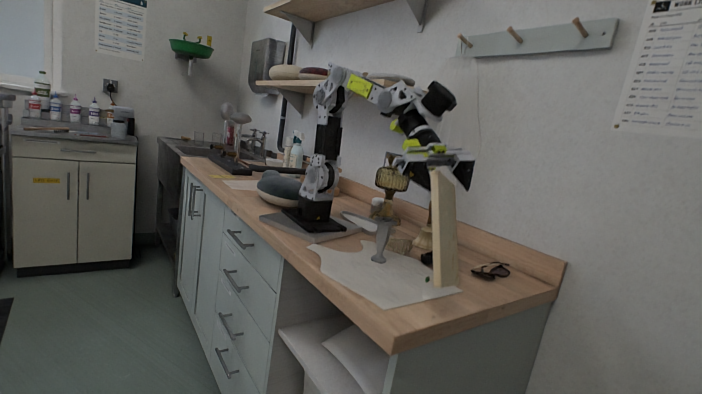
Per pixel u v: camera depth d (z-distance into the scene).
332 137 1.022
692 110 0.735
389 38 1.497
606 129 0.858
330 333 1.039
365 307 0.655
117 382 1.506
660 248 0.772
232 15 2.865
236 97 3.041
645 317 0.791
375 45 1.570
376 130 1.553
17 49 2.316
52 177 2.091
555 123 0.953
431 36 1.310
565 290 0.924
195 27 2.738
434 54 1.297
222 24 2.840
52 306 1.932
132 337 1.794
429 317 0.657
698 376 0.720
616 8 0.846
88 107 2.485
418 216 1.315
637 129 0.808
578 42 0.893
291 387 1.110
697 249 0.725
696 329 0.724
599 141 0.869
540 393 0.970
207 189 1.637
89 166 2.179
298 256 0.848
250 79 2.452
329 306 1.117
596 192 0.872
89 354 1.635
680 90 0.750
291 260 0.877
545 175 0.971
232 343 1.313
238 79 3.014
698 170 0.726
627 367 0.815
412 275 0.839
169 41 2.663
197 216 1.716
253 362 1.142
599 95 0.871
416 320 0.639
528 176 1.009
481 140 1.133
